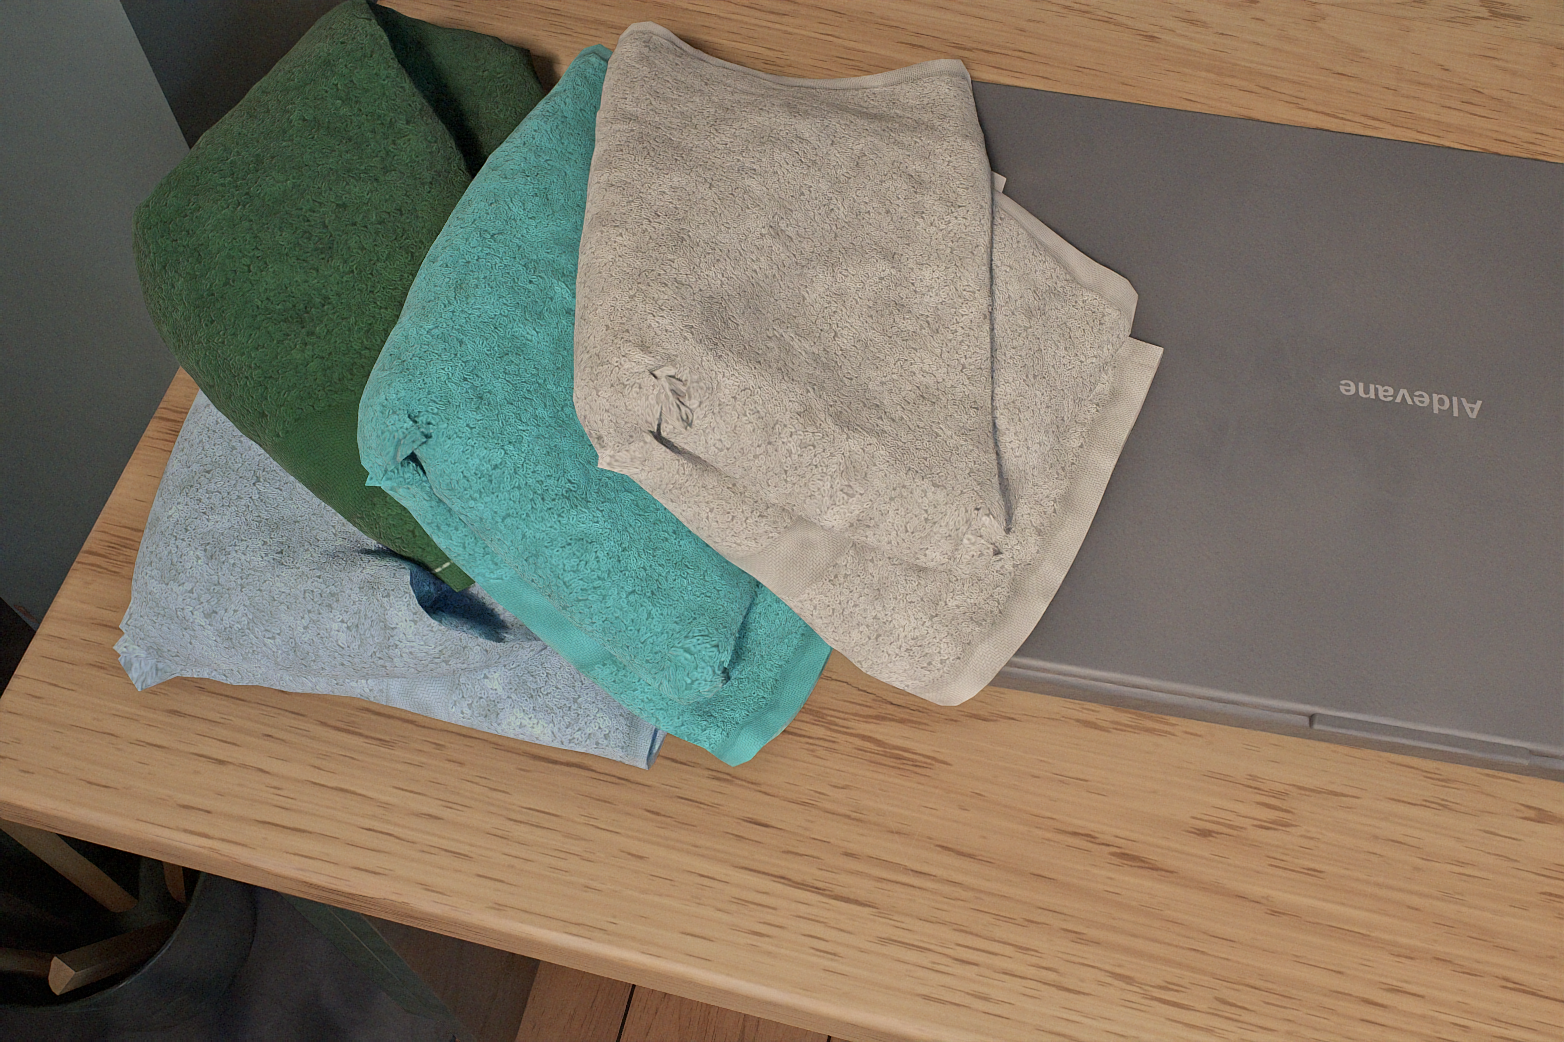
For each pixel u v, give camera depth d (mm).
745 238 417
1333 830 421
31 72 460
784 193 434
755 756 428
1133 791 425
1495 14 582
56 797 419
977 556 397
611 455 387
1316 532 440
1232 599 429
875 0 580
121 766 424
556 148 446
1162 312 479
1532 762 417
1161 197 502
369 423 377
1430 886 414
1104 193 502
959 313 431
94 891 1067
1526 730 411
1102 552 436
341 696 435
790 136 451
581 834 416
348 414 410
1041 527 434
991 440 415
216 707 433
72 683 436
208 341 418
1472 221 499
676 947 402
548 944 405
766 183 432
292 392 410
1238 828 421
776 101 475
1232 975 401
